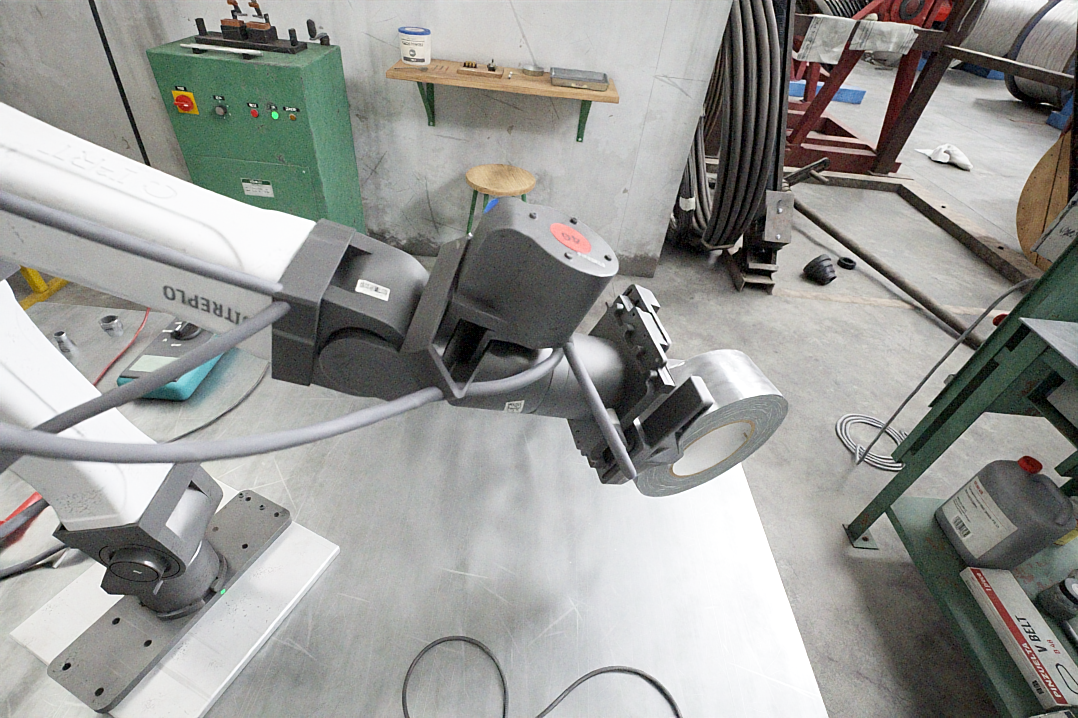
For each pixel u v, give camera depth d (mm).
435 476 608
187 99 1688
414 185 2387
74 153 218
